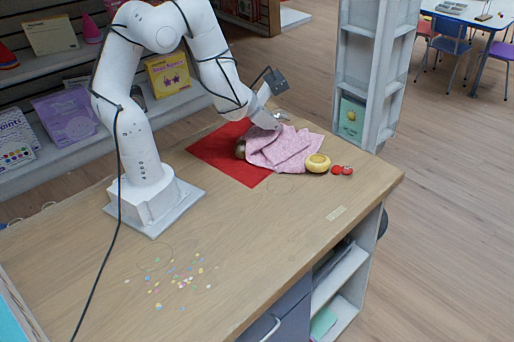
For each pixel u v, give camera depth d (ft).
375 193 3.287
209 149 3.745
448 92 10.408
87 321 2.389
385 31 4.308
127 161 2.731
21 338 1.683
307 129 3.903
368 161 3.622
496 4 10.384
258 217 3.066
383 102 4.825
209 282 2.607
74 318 2.403
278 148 3.519
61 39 7.497
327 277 4.146
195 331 2.343
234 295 2.533
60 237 2.898
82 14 8.253
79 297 2.515
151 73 8.889
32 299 2.502
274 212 3.109
